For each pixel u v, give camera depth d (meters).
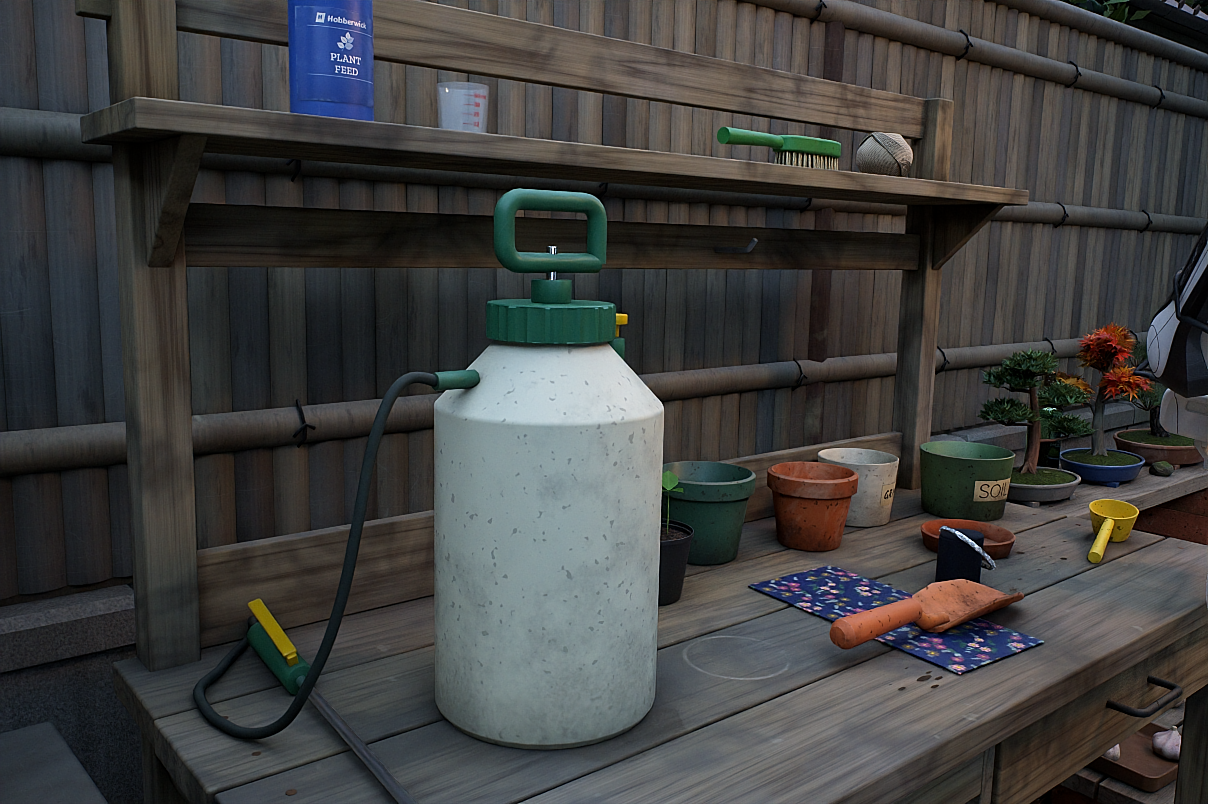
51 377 1.007
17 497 1.001
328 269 1.175
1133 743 1.655
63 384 1.014
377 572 1.020
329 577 0.986
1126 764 1.586
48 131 0.960
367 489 0.697
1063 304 2.342
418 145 0.831
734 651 0.938
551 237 1.096
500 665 0.738
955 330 2.059
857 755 0.749
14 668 0.977
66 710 1.026
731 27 1.542
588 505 0.722
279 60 1.107
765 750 0.753
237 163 1.082
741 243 1.289
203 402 1.103
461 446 0.732
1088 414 2.421
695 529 1.176
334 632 0.704
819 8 1.643
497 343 0.768
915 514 1.447
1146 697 1.103
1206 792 1.284
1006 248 2.145
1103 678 0.951
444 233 1.010
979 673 0.900
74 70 0.982
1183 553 1.282
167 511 0.856
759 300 1.664
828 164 1.277
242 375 1.127
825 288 1.753
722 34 1.535
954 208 1.509
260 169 1.104
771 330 1.690
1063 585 1.146
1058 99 2.208
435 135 0.840
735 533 1.193
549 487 0.713
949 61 1.924
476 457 0.724
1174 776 1.535
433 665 0.891
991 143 2.057
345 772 0.709
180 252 0.836
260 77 1.102
